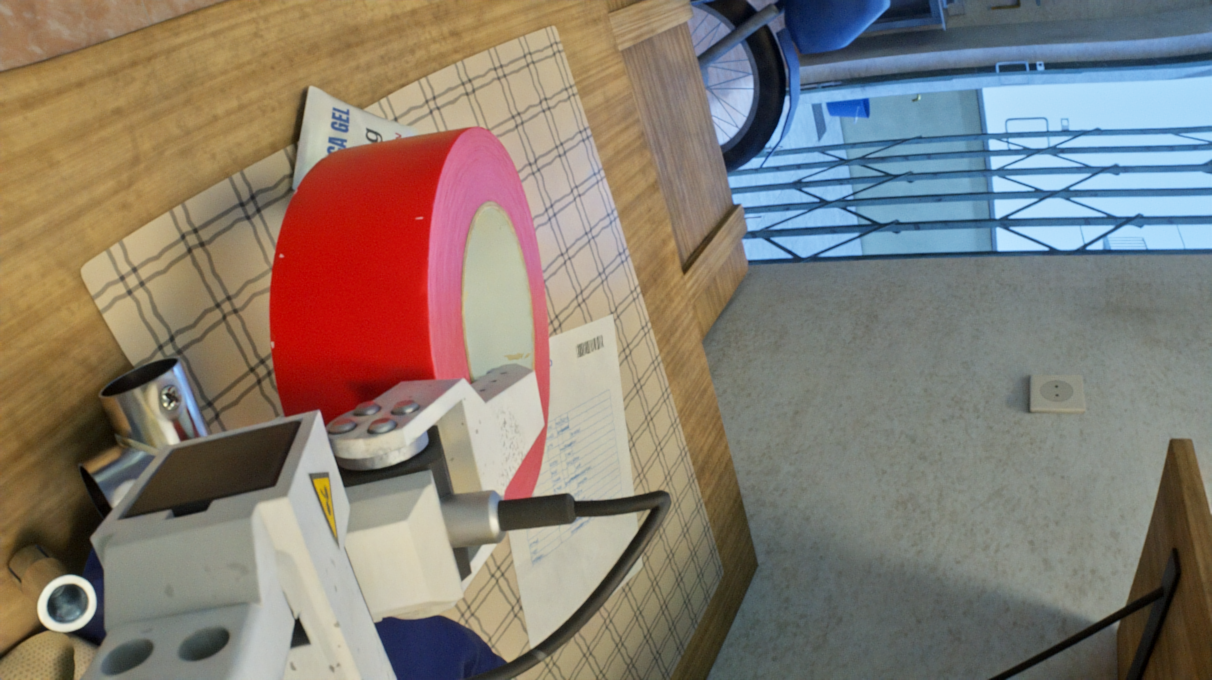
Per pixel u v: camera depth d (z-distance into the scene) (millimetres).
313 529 88
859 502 843
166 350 243
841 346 1155
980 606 649
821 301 1303
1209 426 711
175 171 245
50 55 750
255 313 280
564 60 472
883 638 661
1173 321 906
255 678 60
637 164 560
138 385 231
